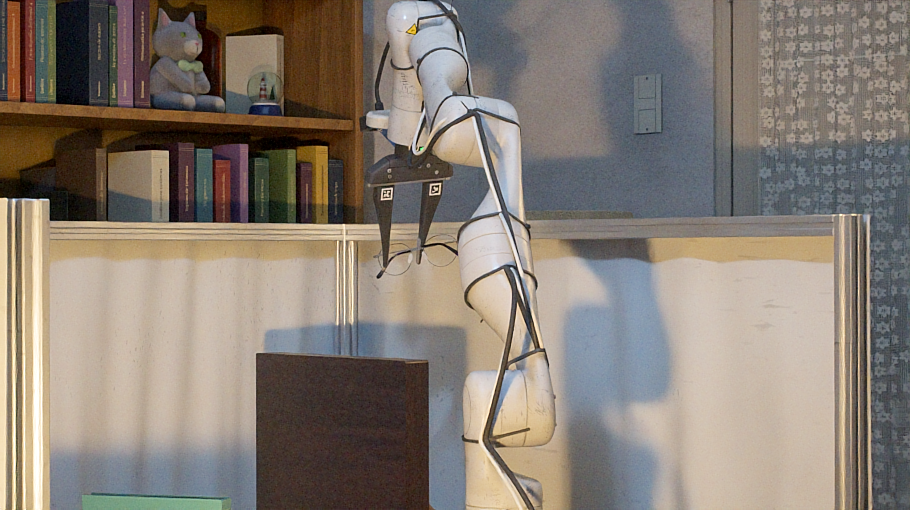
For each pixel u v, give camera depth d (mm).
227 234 3440
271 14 4111
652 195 4197
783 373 2955
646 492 3155
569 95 4370
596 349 3230
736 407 3033
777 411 2963
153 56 3954
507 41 4509
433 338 3504
